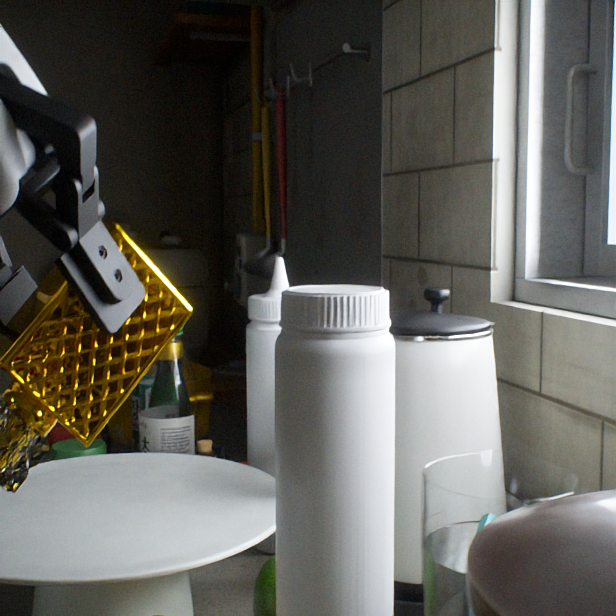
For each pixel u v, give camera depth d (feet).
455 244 3.210
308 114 5.123
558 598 0.772
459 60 3.134
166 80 7.934
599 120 2.836
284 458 1.544
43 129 1.186
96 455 2.737
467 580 0.891
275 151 5.988
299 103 5.316
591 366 2.383
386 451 1.542
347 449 1.493
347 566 1.513
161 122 7.955
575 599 0.762
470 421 2.325
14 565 1.887
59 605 2.122
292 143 5.510
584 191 2.933
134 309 1.349
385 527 1.554
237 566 2.726
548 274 2.923
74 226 1.251
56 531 2.093
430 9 3.371
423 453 2.302
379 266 4.005
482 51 2.958
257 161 5.948
